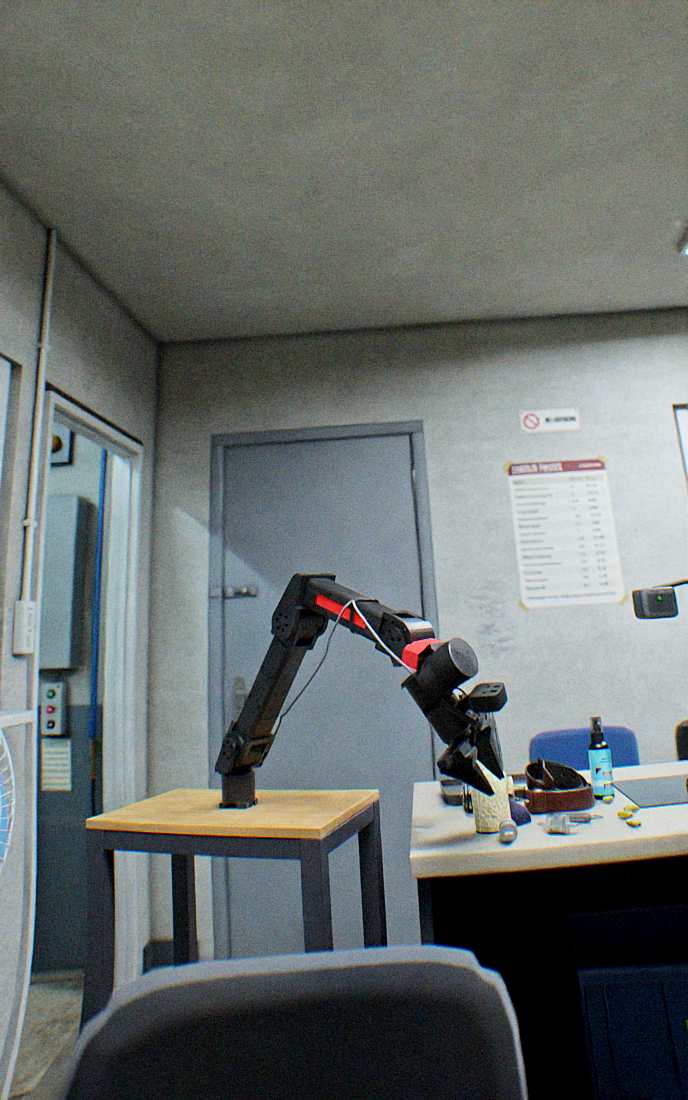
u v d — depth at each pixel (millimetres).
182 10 1819
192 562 3544
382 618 1336
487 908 1681
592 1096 1273
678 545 3493
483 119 2288
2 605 2258
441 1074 719
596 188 2704
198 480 3660
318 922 1241
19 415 2444
